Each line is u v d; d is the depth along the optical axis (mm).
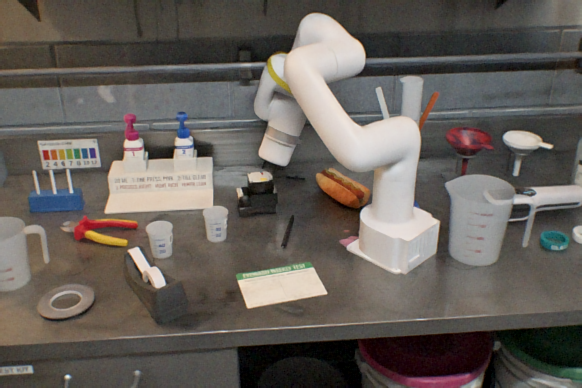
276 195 1463
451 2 1572
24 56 1545
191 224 1445
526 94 1701
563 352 1521
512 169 1657
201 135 1650
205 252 1350
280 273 1281
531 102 1713
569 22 1621
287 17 1555
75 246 1372
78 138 1625
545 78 1685
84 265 1312
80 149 1636
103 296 1224
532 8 1597
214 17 1540
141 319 1166
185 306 1169
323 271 1290
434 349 1531
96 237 1369
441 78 1660
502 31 1621
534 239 1386
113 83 1593
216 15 1538
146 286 1173
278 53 1448
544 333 1578
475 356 1511
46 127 1635
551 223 1442
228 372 1197
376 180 1268
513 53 1646
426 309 1187
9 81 1569
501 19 1603
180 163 1552
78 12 1509
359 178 1631
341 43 1274
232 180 1625
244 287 1243
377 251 1296
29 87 1580
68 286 1241
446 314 1174
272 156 1515
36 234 1413
